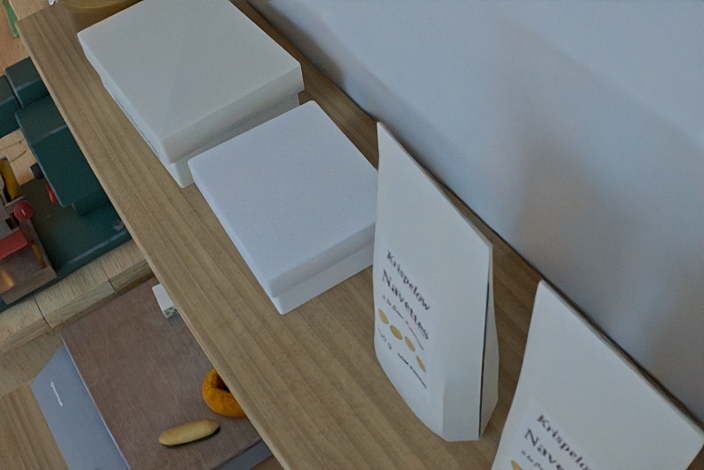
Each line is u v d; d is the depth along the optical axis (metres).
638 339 0.474
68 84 0.707
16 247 1.213
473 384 0.401
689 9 0.319
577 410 0.303
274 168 0.549
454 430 0.439
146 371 1.005
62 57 0.737
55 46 0.751
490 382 0.421
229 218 0.517
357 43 0.617
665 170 0.381
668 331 0.442
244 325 0.518
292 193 0.531
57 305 1.203
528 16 0.417
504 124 0.490
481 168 0.543
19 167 1.431
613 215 0.437
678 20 0.327
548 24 0.406
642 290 0.446
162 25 0.660
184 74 0.611
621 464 0.290
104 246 1.263
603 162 0.422
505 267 0.544
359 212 0.517
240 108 0.596
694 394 0.447
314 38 0.688
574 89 0.413
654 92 0.362
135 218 0.588
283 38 0.740
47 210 1.314
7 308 1.193
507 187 0.525
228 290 0.539
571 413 0.307
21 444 1.022
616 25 0.362
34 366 1.264
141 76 0.612
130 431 0.940
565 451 0.322
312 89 0.686
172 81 0.606
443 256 0.344
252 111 0.606
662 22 0.336
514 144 0.491
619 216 0.432
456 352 0.378
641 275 0.440
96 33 0.657
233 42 0.638
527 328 0.508
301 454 0.450
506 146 0.501
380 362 0.477
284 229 0.509
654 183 0.393
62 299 1.212
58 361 1.044
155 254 0.563
